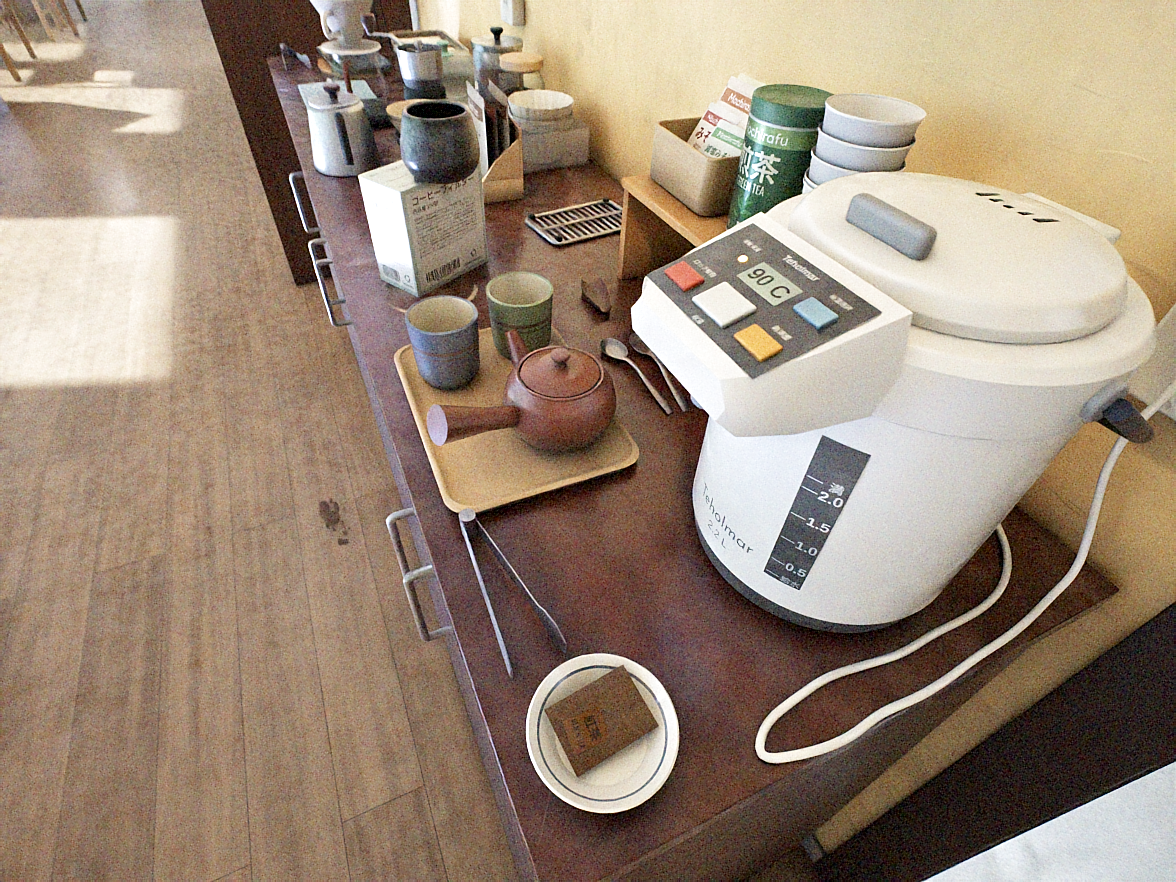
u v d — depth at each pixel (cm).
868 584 37.8
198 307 223.9
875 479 31.9
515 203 94.6
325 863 103.4
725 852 61.1
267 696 123.2
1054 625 44.6
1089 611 47.6
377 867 103.3
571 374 51.0
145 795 109.7
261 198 293.8
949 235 29.8
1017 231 30.4
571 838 33.8
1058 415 27.7
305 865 103.1
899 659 42.2
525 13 122.1
